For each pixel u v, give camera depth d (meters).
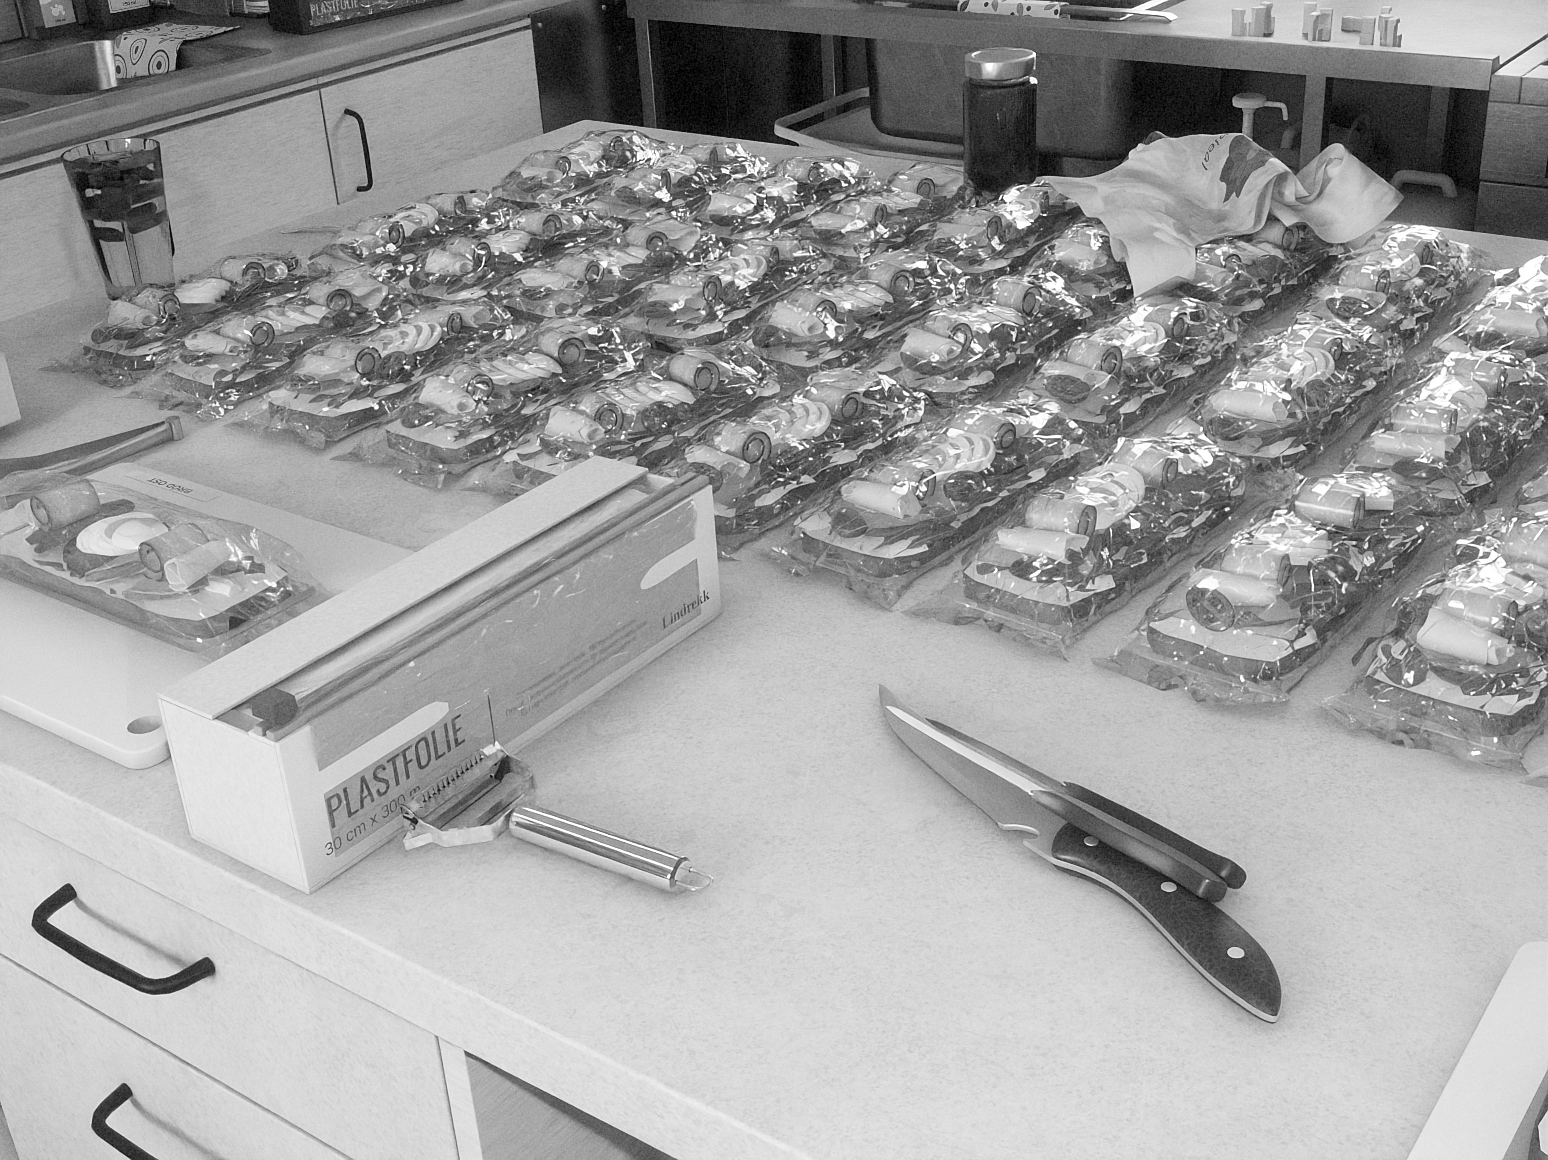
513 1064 0.844
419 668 0.940
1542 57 2.642
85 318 1.740
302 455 1.414
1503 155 2.605
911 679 1.066
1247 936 0.823
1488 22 2.858
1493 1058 0.750
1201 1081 0.765
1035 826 0.915
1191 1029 0.793
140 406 1.527
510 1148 0.955
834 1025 0.808
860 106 4.040
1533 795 0.930
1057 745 0.996
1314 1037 0.784
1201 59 2.827
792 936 0.864
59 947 1.057
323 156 3.002
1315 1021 0.793
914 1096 0.767
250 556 1.195
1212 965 0.809
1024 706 1.033
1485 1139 0.712
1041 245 1.724
